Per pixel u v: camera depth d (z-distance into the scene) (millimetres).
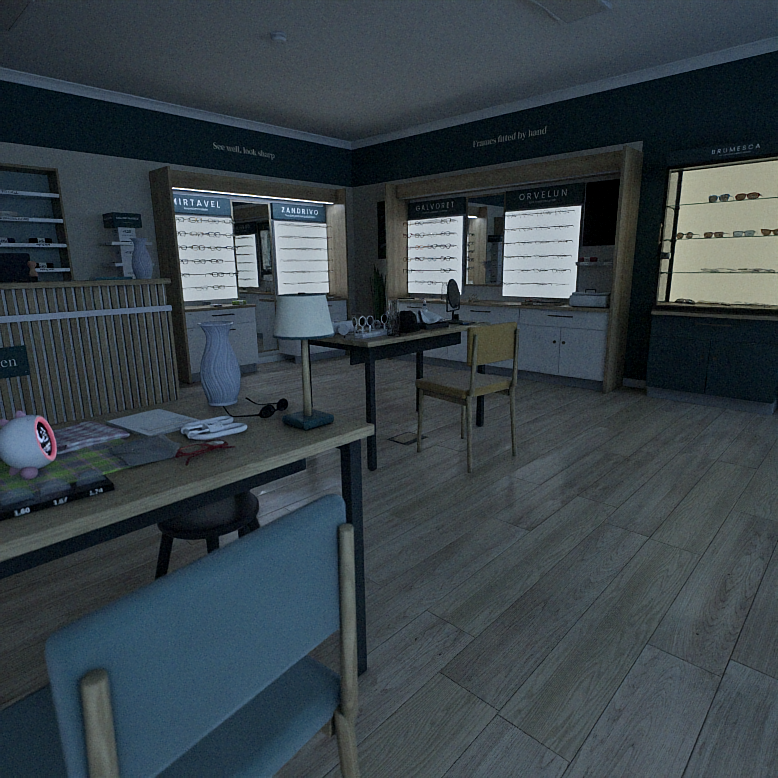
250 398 1621
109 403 3107
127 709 529
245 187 5512
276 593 677
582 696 1411
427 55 3950
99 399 3075
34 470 1004
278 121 5700
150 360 3261
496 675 1486
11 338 2725
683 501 2544
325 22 3390
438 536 2248
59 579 1975
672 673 1485
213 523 1459
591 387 4793
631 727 1315
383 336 2974
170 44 3693
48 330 2822
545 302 5082
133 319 3135
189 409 1505
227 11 3226
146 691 544
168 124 5103
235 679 640
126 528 1121
